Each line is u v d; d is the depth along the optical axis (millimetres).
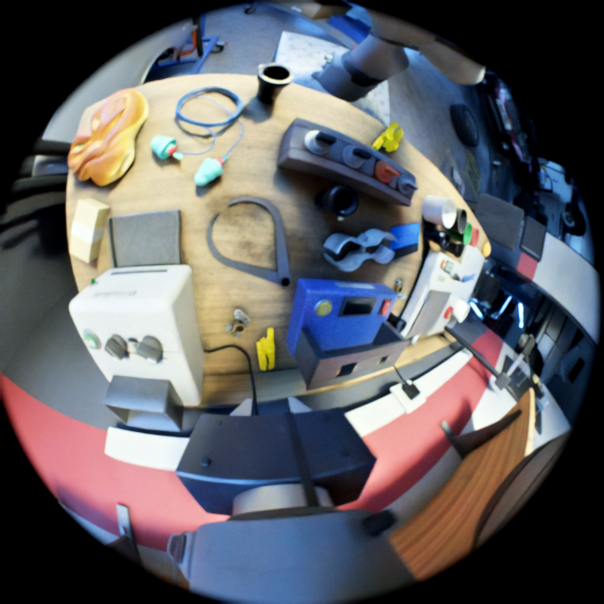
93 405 174
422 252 362
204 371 347
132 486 92
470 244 351
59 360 179
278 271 276
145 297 132
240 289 277
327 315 296
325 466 64
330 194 184
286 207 230
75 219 91
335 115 159
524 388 306
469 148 917
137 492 87
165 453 164
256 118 143
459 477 119
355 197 189
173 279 174
